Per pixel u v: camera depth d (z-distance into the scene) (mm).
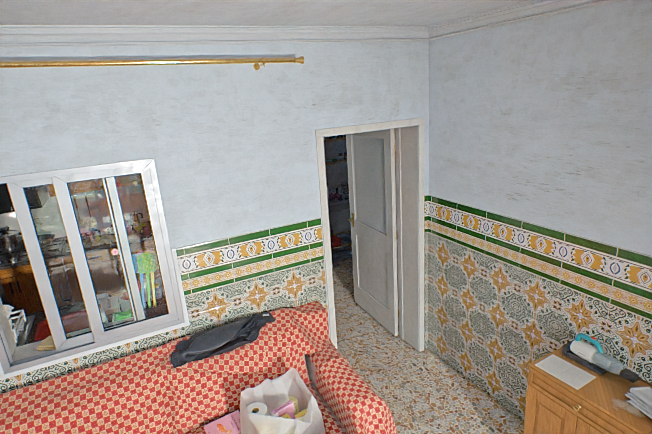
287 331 2760
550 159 2349
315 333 2911
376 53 2862
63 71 2087
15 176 2091
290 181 2789
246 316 2861
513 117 2515
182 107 2377
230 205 2638
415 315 3673
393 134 3433
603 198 2126
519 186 2570
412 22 2653
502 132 2607
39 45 2007
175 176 2446
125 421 2295
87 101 2162
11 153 2067
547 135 2338
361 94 2882
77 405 2231
